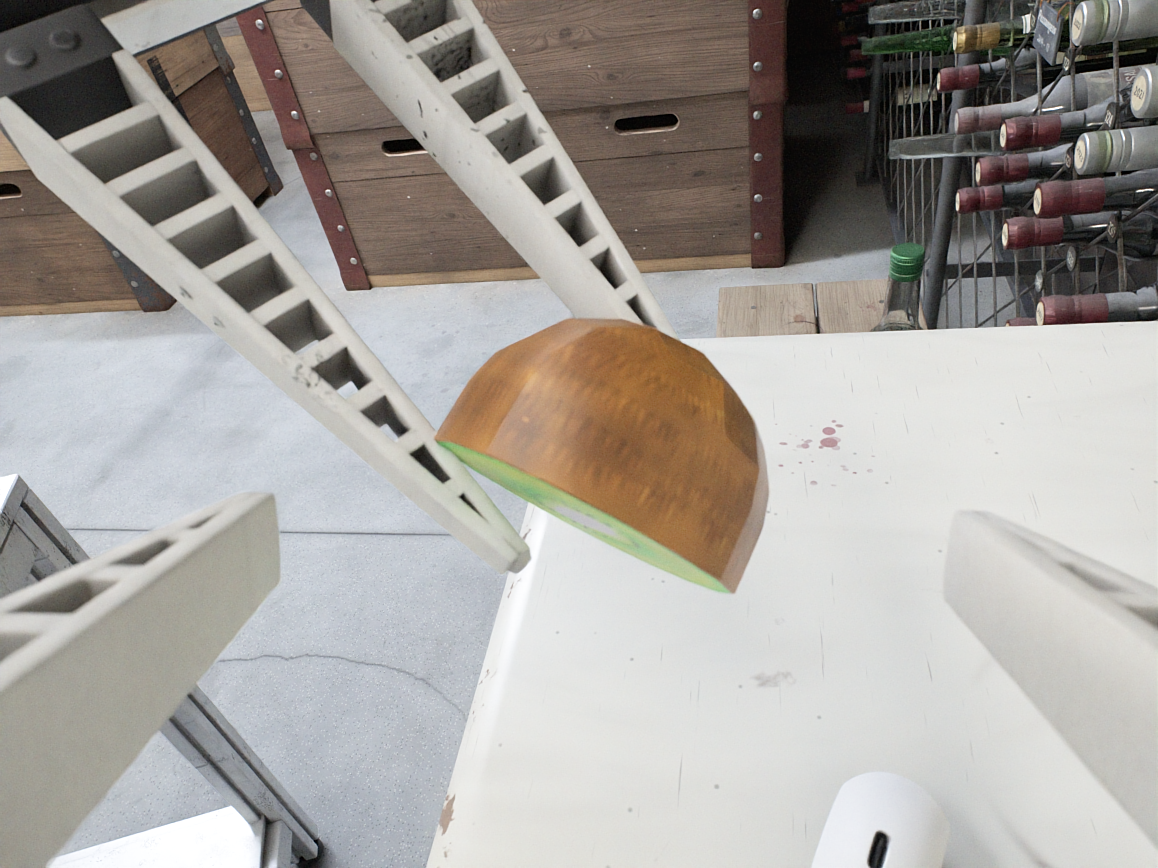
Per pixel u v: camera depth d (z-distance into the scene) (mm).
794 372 377
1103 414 328
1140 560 276
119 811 1226
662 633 283
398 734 1247
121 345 2282
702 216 2005
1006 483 309
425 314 2156
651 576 302
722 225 2013
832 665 264
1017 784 229
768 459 338
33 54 144
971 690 251
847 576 289
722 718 256
